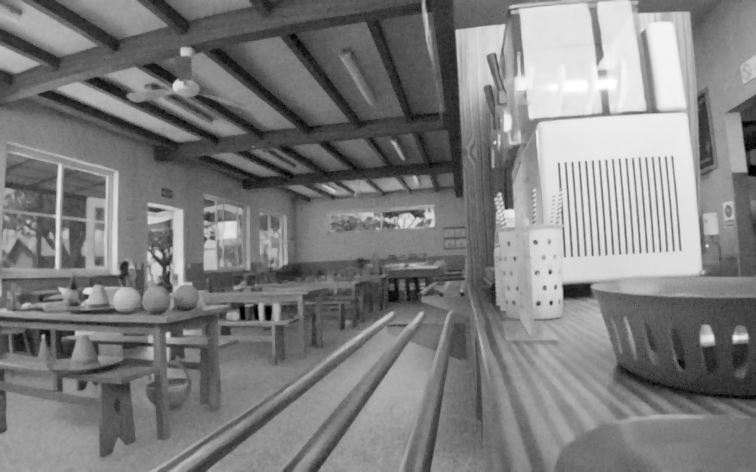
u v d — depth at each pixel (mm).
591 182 938
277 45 3870
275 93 4960
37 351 4125
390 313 1530
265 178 9434
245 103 5206
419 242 11804
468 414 2795
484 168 1509
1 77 3634
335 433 464
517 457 195
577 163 946
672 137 908
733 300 221
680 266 888
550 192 954
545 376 331
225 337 4716
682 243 890
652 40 929
